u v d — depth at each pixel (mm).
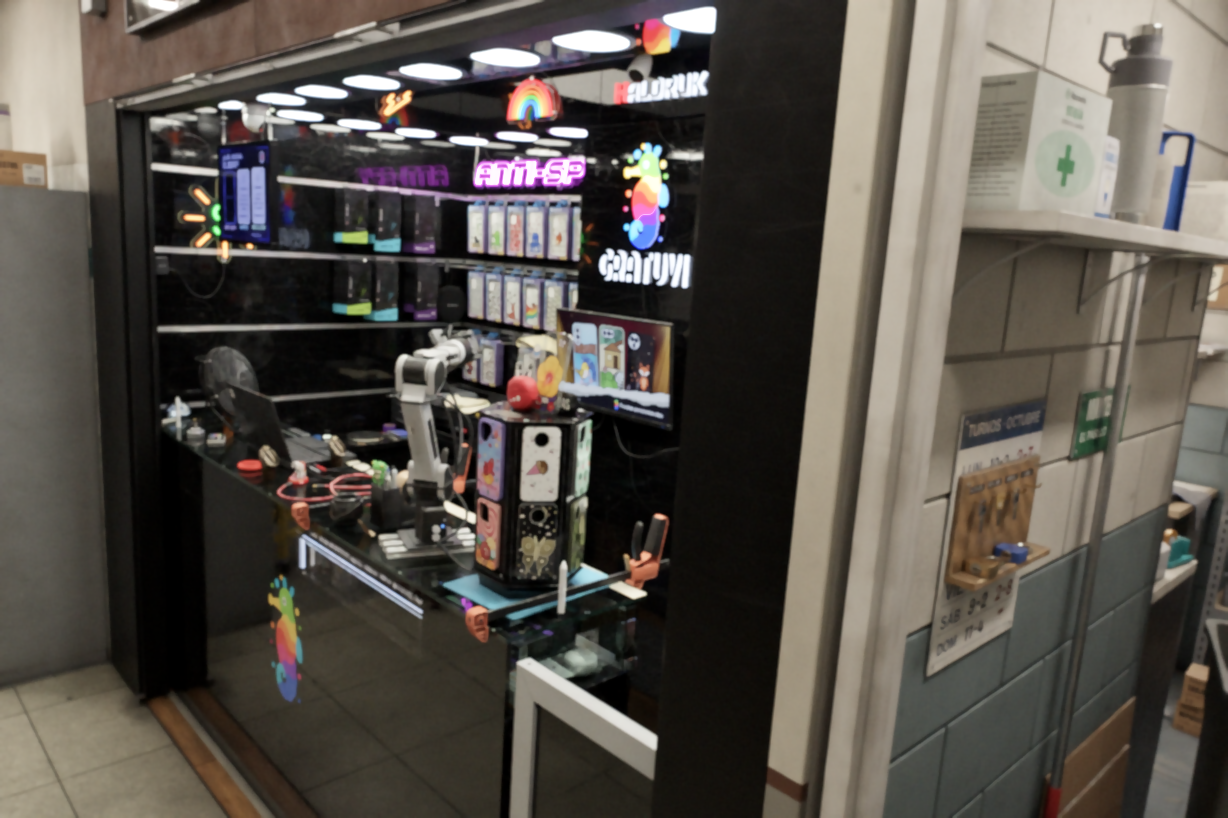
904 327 873
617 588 1887
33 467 3156
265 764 2618
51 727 2979
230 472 2596
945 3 816
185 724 3046
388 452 3698
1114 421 1607
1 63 4045
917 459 915
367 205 3556
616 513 3098
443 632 1802
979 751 1529
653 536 1934
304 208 3481
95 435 3275
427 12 1452
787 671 1015
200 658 2989
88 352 3210
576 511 1825
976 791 1556
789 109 950
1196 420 3838
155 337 2984
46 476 3190
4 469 3097
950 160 850
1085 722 1948
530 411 1804
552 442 1717
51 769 2754
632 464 3017
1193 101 1691
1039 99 964
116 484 3147
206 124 3182
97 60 2866
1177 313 1869
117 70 2714
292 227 3462
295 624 2364
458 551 2038
